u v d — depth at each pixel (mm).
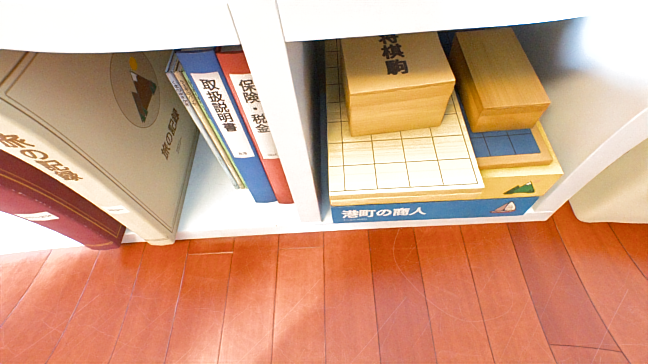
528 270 536
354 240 578
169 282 560
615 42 386
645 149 463
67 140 358
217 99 380
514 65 460
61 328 536
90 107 391
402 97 391
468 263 547
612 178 510
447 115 452
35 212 443
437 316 509
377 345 493
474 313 508
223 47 340
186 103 426
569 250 549
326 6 248
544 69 500
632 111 367
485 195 482
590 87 415
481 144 455
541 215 559
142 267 576
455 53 508
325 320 515
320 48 629
